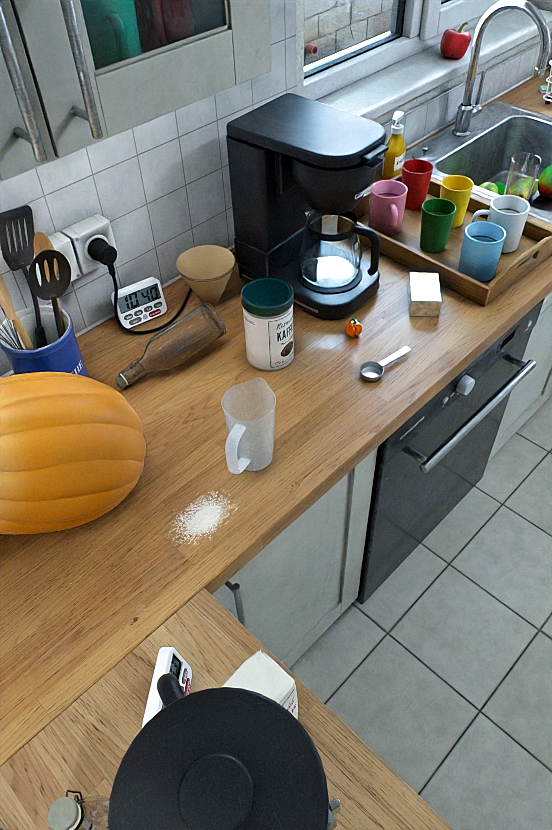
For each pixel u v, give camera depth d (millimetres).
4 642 890
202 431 1141
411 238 1520
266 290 1166
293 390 1204
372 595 1899
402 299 1379
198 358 1271
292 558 1267
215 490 1054
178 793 433
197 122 1273
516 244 1457
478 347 1280
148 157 1232
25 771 780
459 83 1888
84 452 869
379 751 1615
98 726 812
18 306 1193
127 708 826
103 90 751
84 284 1275
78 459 865
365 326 1323
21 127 704
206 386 1218
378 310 1357
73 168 1131
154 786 437
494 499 2118
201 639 885
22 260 1094
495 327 1309
